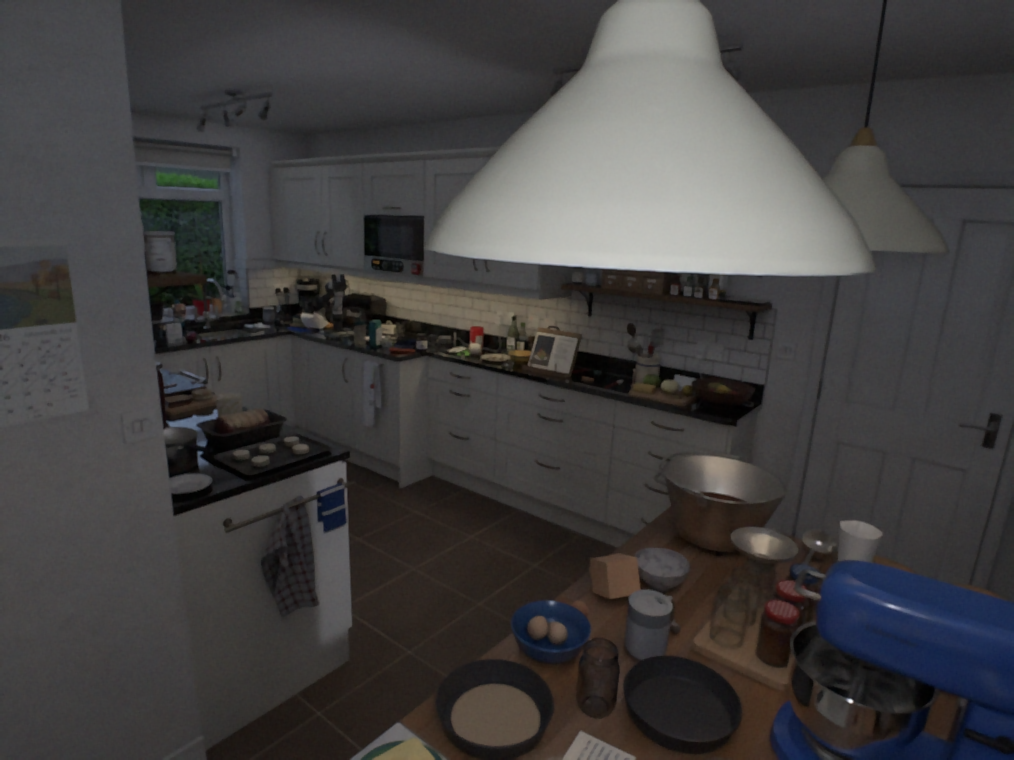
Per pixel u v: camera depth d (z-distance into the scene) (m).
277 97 3.414
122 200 1.483
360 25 2.073
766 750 1.003
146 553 1.694
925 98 2.438
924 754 0.954
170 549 1.747
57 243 1.390
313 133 4.909
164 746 1.841
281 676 2.216
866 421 2.756
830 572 0.934
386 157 3.923
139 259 1.540
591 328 3.625
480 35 2.146
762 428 3.104
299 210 4.664
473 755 0.971
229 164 4.652
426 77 2.825
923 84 2.434
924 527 2.683
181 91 3.295
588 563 3.260
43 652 1.527
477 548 3.371
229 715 2.068
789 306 2.919
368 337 4.338
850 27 1.877
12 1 1.241
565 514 3.613
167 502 1.715
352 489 4.040
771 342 2.991
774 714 1.080
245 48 2.399
